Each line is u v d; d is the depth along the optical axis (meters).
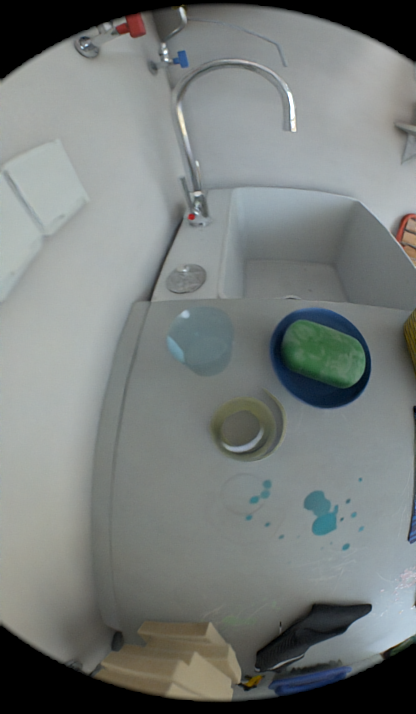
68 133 0.070
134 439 0.184
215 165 0.432
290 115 0.144
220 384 0.200
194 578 0.109
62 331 0.147
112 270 0.214
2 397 0.082
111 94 0.074
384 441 0.147
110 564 0.114
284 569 0.105
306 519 0.129
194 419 0.187
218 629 0.064
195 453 0.173
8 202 0.052
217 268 0.305
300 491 0.144
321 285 0.654
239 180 0.477
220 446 0.163
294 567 0.105
